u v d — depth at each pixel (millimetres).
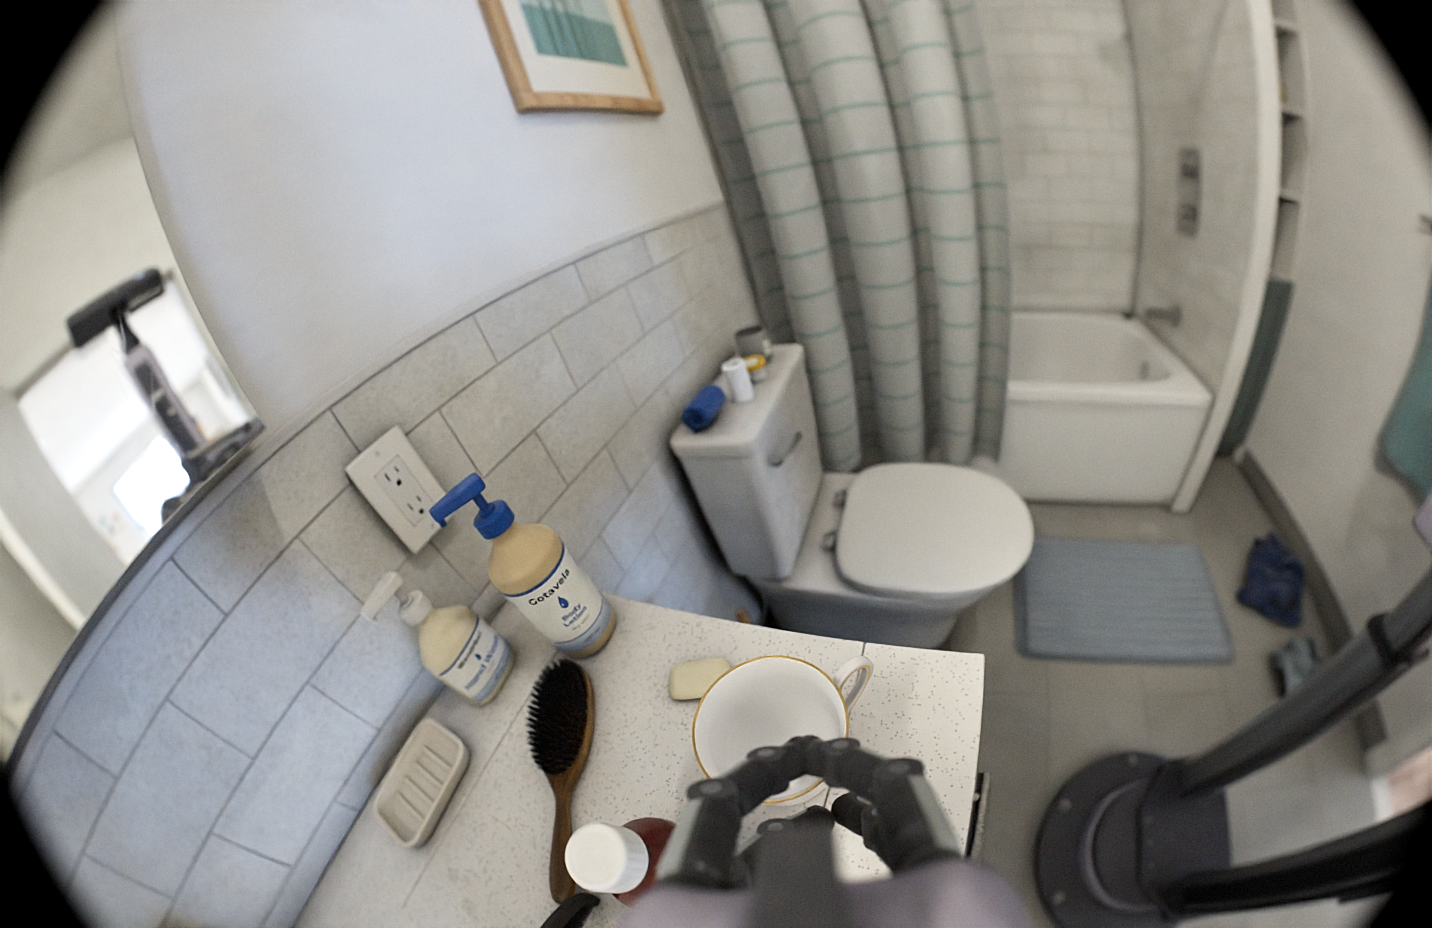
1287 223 490
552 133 483
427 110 308
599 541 635
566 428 569
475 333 426
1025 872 537
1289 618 541
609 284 628
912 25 499
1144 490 1079
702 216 880
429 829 238
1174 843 344
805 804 230
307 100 186
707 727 212
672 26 703
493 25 325
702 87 770
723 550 924
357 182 267
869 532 914
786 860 50
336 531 292
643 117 664
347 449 302
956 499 905
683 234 813
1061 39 732
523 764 295
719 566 1004
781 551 872
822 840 54
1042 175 1128
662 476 786
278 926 120
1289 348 646
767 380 843
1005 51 868
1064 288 1370
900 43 553
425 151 324
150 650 118
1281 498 740
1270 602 598
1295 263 515
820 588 895
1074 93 852
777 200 871
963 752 223
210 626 173
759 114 742
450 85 321
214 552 185
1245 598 670
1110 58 682
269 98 151
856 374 1259
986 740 821
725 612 1040
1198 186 613
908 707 263
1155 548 976
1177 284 887
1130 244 1106
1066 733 741
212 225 152
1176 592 838
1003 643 1004
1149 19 436
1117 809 474
